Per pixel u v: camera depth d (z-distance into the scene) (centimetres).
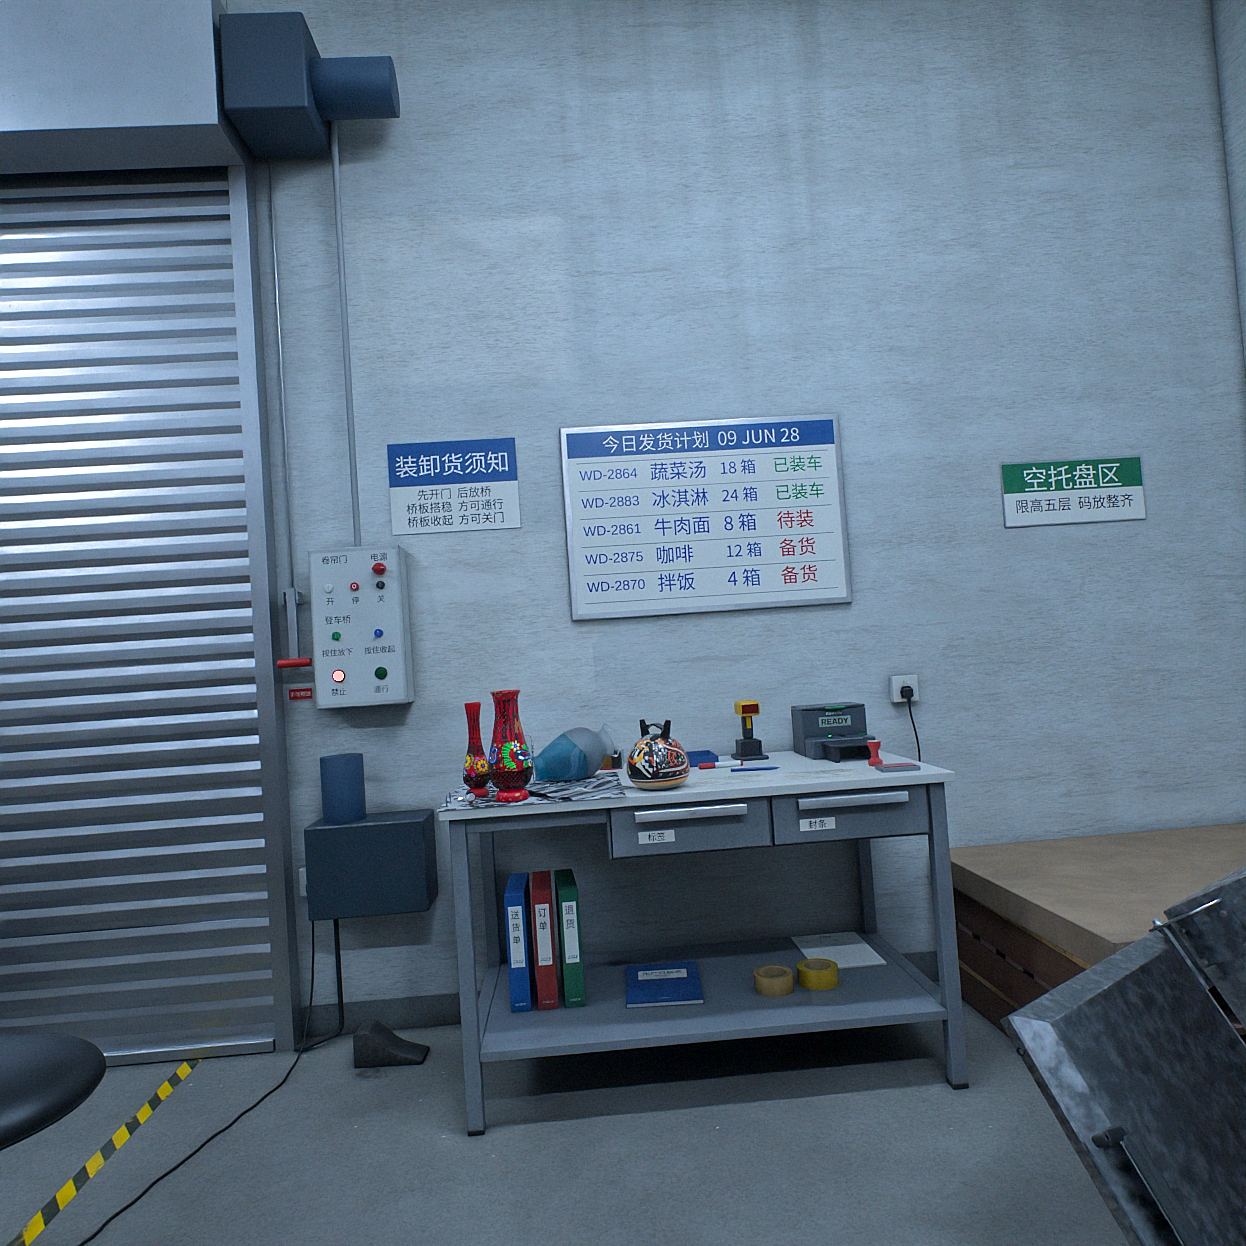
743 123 297.0
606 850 285.9
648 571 288.2
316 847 261.6
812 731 269.4
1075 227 301.7
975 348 298.3
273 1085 247.4
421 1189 192.8
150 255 283.0
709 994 240.7
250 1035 270.7
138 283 282.5
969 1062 233.2
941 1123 204.9
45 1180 206.6
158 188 284.2
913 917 290.3
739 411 293.3
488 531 287.6
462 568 286.7
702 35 297.3
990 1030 251.2
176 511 279.3
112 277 282.1
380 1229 179.8
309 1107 233.3
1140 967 141.6
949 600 294.7
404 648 272.6
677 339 293.1
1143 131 304.2
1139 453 300.0
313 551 271.6
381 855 262.5
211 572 277.7
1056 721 295.1
